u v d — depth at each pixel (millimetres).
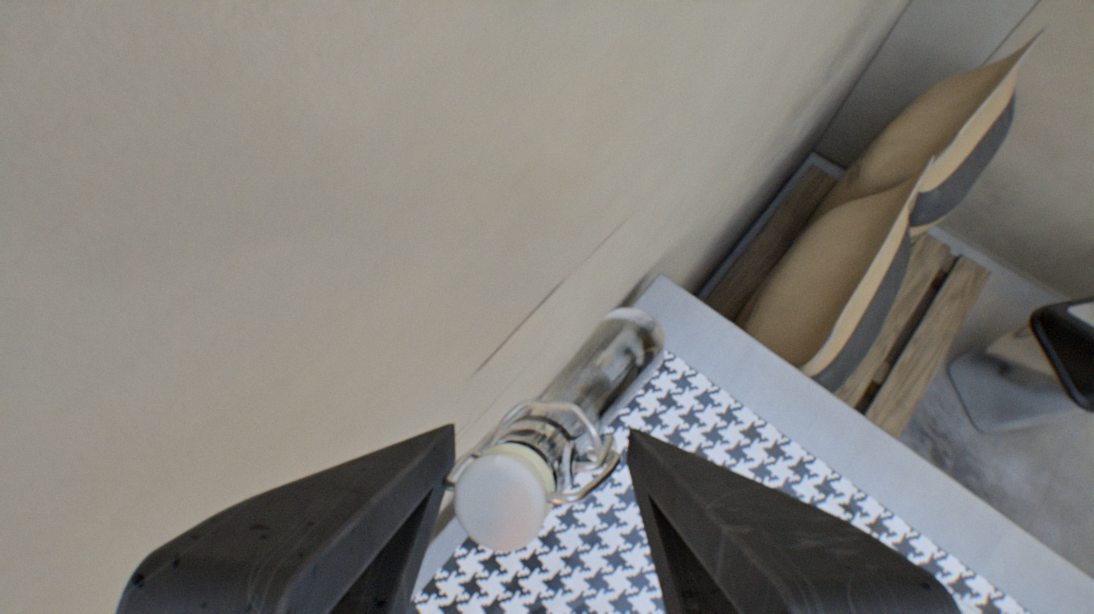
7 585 133
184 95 96
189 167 105
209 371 145
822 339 771
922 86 1346
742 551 76
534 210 253
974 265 1426
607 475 127
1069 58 1112
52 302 100
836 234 945
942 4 1196
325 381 197
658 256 608
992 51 1196
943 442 1338
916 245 1452
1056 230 1371
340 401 215
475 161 187
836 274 877
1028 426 1275
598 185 303
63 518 134
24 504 122
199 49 94
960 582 468
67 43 78
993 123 1032
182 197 108
